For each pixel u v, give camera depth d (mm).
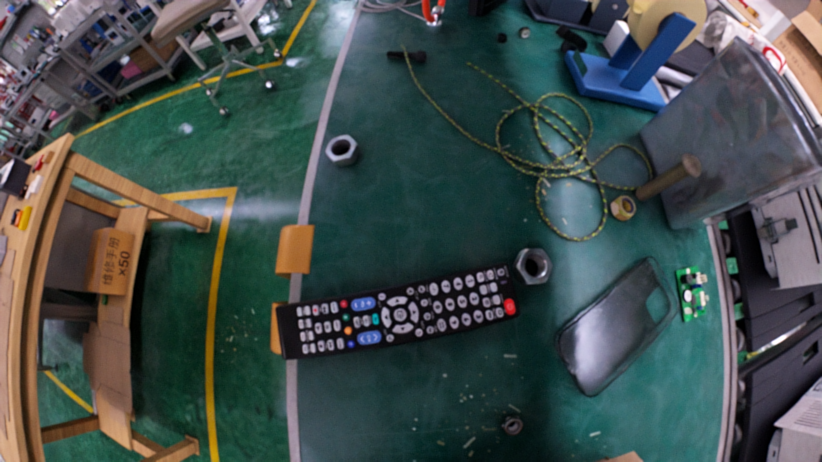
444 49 300
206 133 1210
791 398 135
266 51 1424
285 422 787
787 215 153
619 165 247
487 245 221
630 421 168
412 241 223
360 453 168
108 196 1113
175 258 983
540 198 234
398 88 277
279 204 1058
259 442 752
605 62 276
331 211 231
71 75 974
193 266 972
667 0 141
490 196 235
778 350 183
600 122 265
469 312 185
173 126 1254
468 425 176
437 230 225
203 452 708
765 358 183
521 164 245
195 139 1202
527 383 186
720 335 184
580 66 263
